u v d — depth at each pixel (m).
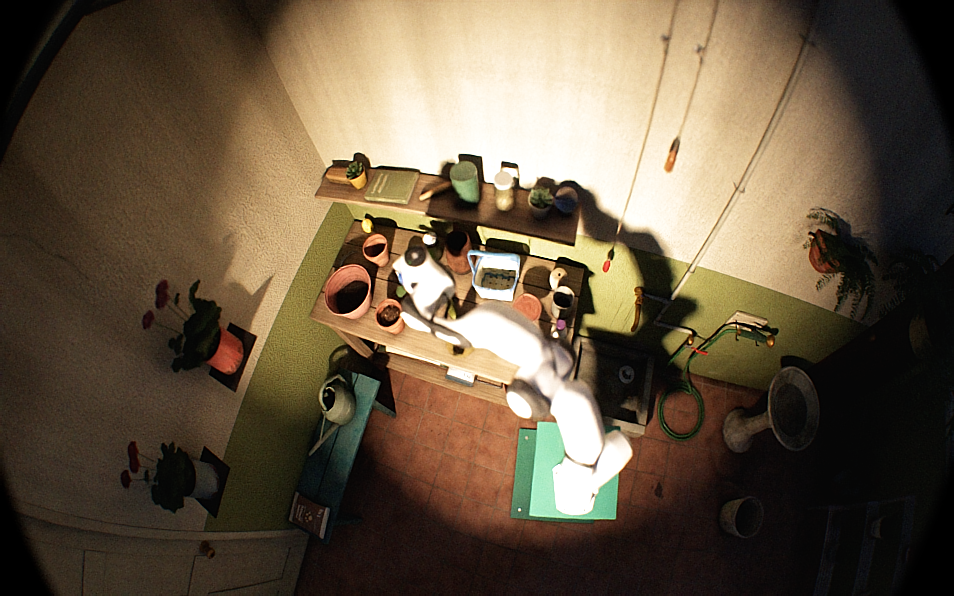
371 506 2.003
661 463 1.894
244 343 1.090
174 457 0.755
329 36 0.910
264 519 1.427
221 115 0.903
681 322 1.646
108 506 0.597
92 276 0.572
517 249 1.622
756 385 1.917
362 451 2.160
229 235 1.077
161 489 0.716
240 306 1.192
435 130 1.166
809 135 0.622
